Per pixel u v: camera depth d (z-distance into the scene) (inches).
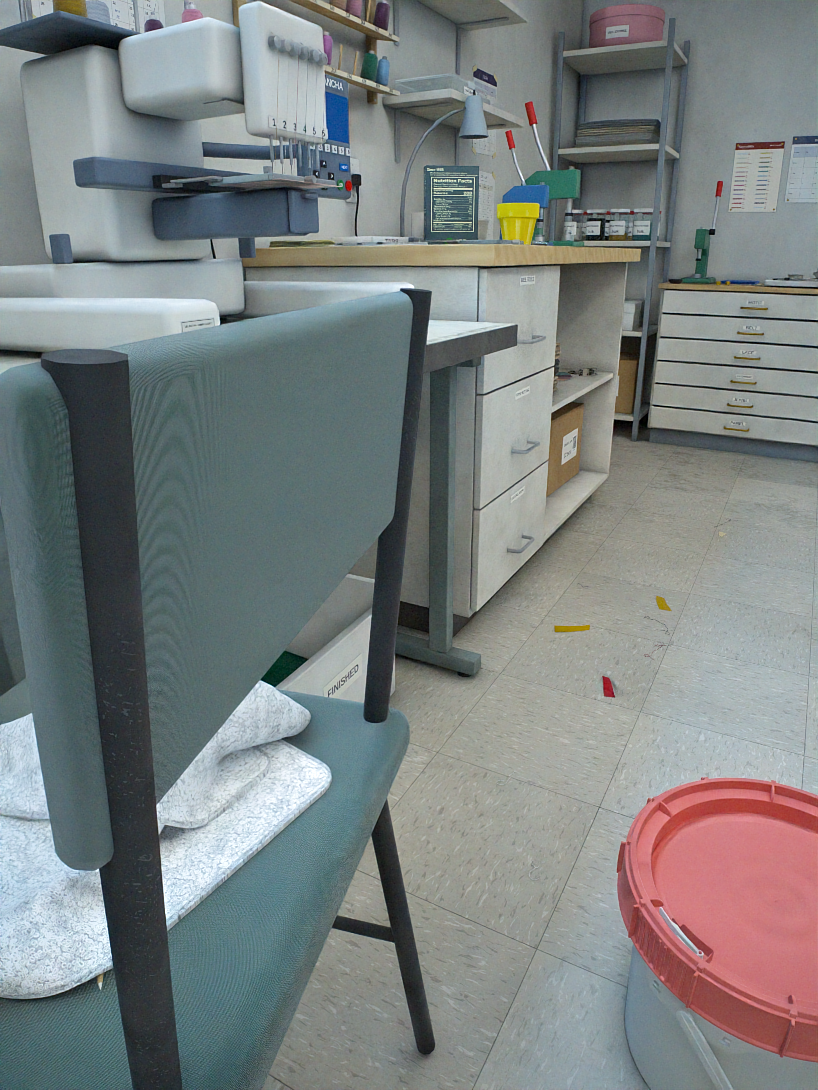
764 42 118.18
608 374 96.82
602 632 68.24
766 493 106.98
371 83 71.42
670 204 132.90
